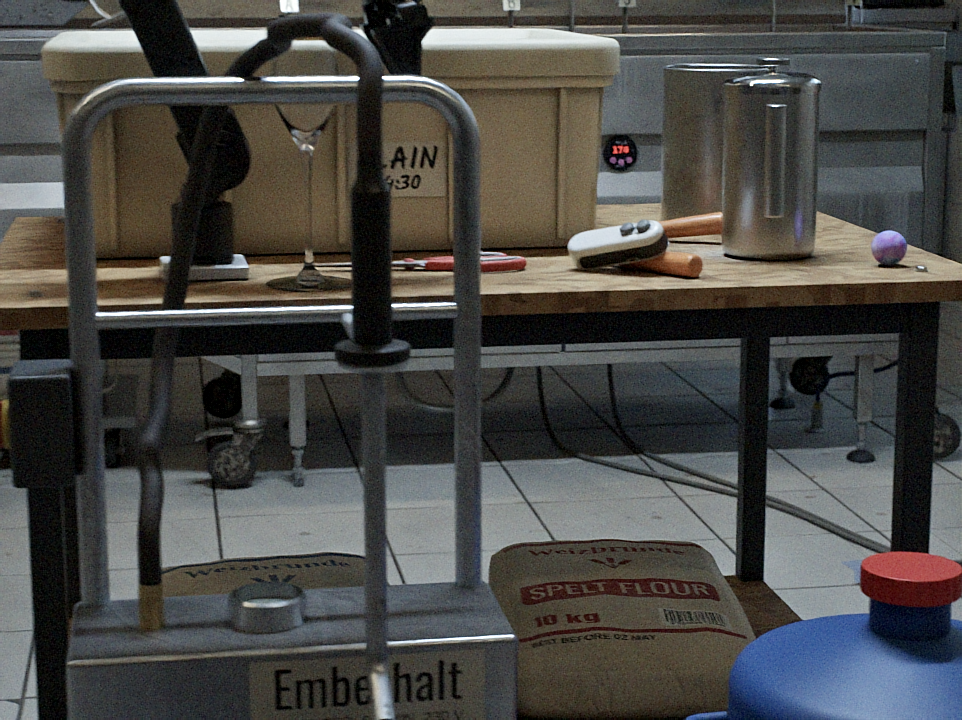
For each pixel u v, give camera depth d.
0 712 2.760
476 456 1.798
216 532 3.631
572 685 2.091
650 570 2.341
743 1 4.535
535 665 2.094
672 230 2.204
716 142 2.266
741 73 2.075
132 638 1.686
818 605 3.209
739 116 2.048
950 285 1.945
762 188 2.048
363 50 1.510
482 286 1.910
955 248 6.035
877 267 2.025
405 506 3.800
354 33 1.522
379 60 1.509
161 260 1.991
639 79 3.883
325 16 1.582
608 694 2.095
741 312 1.965
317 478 4.013
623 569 2.339
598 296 1.889
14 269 2.024
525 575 2.346
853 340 4.065
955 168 6.013
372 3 1.930
